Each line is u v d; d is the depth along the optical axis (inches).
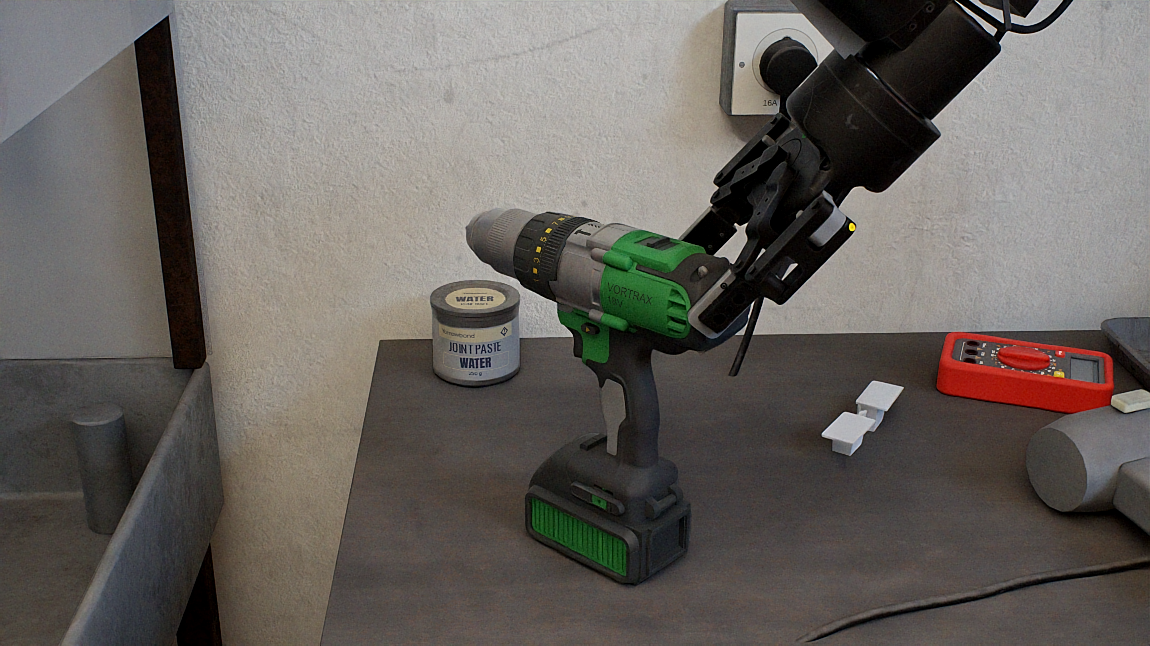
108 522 45.15
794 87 41.31
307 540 50.52
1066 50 44.54
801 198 27.36
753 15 41.68
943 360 42.94
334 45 43.06
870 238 46.86
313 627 52.13
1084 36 44.38
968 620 31.72
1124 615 31.98
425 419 41.18
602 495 32.55
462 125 44.37
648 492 32.26
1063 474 35.41
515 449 39.43
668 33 43.53
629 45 43.62
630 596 32.50
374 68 43.44
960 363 42.66
